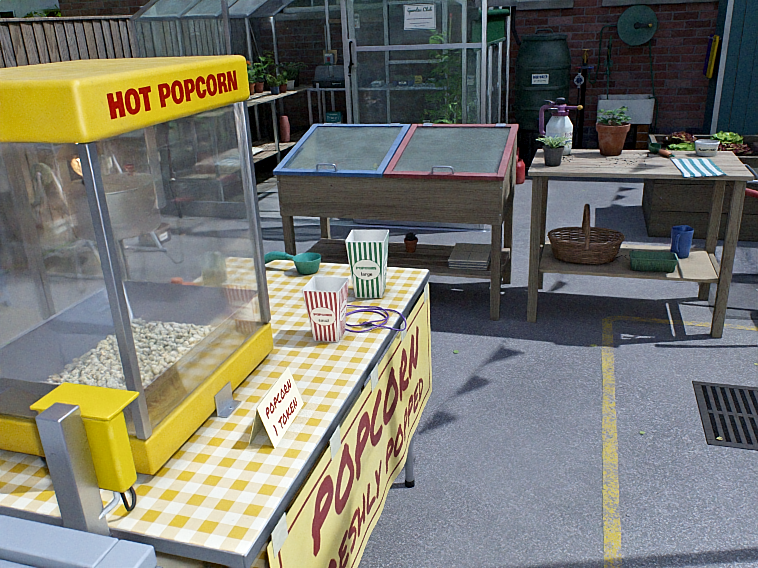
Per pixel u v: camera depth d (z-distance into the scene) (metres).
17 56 4.369
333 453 1.268
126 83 0.974
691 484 2.179
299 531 1.134
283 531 1.066
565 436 2.451
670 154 3.185
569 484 2.204
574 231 3.467
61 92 0.889
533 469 2.283
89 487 0.932
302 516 1.143
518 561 1.907
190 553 0.998
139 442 1.099
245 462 1.166
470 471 2.288
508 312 3.471
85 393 0.954
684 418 2.524
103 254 0.978
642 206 5.108
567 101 6.441
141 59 1.301
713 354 2.970
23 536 0.817
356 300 1.807
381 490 1.601
